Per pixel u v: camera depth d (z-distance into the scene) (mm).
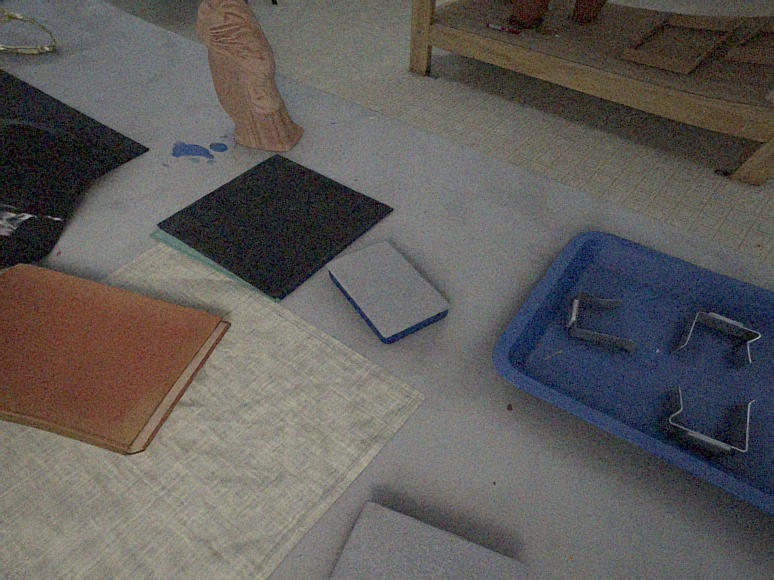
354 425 373
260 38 485
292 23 2418
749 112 1458
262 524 328
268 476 349
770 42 1665
